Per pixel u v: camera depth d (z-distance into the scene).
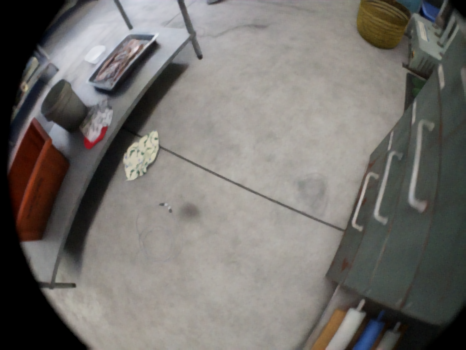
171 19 1.599
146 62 1.056
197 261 0.893
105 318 0.771
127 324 0.767
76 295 0.811
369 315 0.584
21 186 0.717
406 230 0.341
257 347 0.728
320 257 0.866
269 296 0.820
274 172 1.018
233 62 1.292
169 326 0.775
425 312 0.169
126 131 1.172
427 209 0.294
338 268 0.645
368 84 1.172
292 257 0.876
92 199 1.030
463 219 0.186
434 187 0.295
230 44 1.364
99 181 1.068
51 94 0.807
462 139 0.239
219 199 0.990
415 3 1.299
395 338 0.479
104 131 0.903
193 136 1.117
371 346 0.488
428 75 1.108
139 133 1.156
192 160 1.068
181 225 0.956
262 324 0.773
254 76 1.234
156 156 1.093
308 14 1.468
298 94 1.166
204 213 0.971
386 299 0.282
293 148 1.053
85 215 0.997
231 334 0.759
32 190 0.612
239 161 1.049
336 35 1.352
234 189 1.002
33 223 0.638
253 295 0.826
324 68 1.230
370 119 1.085
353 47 1.299
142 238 0.940
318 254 0.871
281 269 0.861
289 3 1.549
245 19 1.476
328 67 1.232
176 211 0.981
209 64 1.303
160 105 1.215
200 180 1.028
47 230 0.734
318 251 0.876
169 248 0.912
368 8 1.051
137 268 0.885
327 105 1.130
